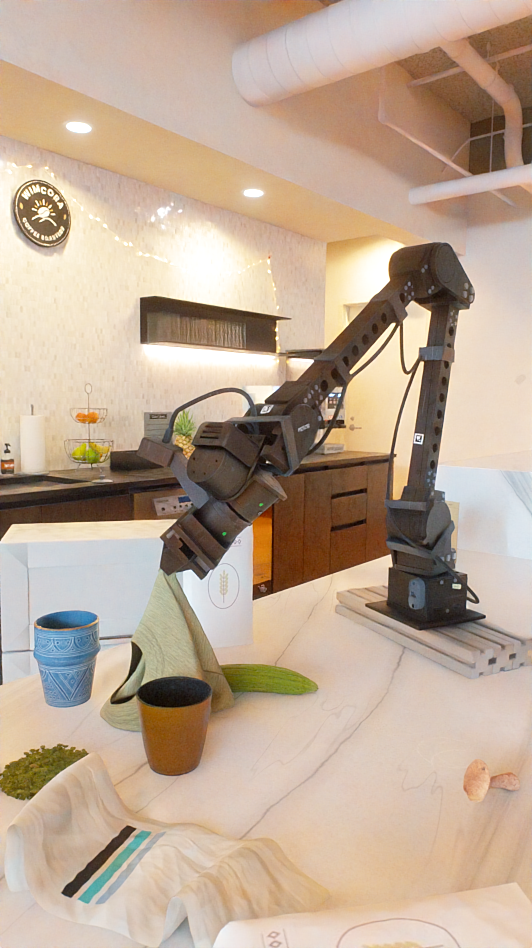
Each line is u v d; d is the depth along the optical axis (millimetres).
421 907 424
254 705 867
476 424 5781
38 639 842
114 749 754
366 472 4784
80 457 3471
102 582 2377
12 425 3376
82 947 481
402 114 4766
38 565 2313
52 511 2839
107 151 3423
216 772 709
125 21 2916
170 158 3512
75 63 2744
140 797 663
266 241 4769
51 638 832
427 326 5986
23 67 2574
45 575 2328
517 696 903
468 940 396
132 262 3878
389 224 4758
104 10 2831
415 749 761
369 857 580
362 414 6586
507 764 732
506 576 1532
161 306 4060
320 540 4399
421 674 972
